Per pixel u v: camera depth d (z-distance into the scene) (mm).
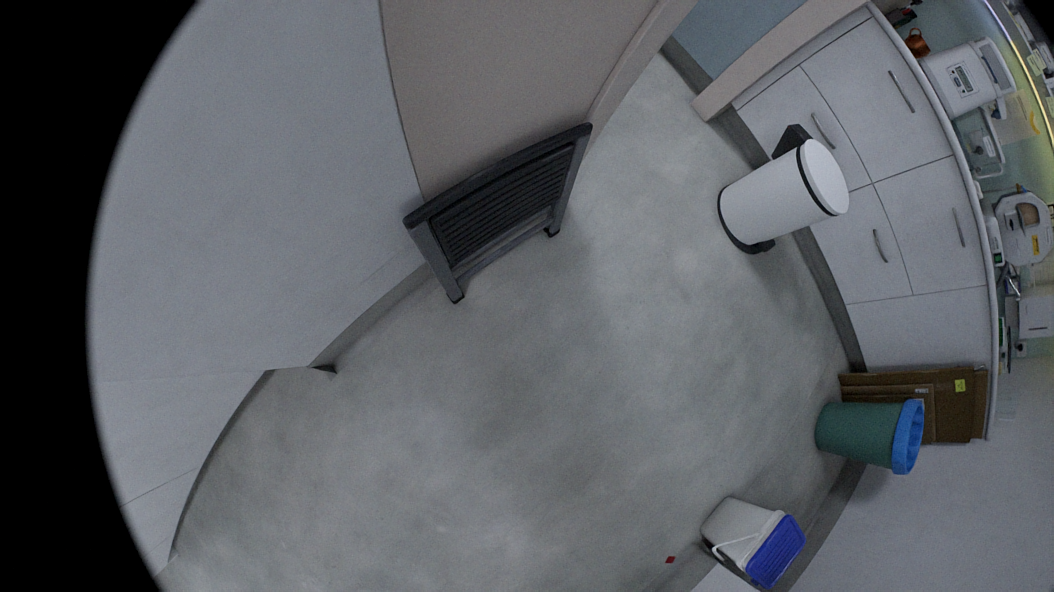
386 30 118
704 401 1028
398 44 138
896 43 407
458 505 709
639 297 961
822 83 721
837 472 1385
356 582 534
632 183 986
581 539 829
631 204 978
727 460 1056
